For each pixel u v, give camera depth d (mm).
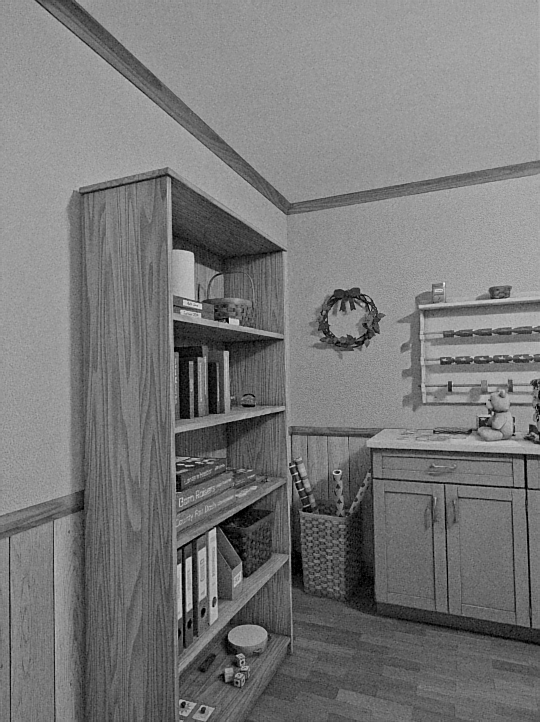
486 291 2642
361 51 1629
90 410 1396
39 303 1298
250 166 2493
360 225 2931
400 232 2834
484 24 1514
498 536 2121
